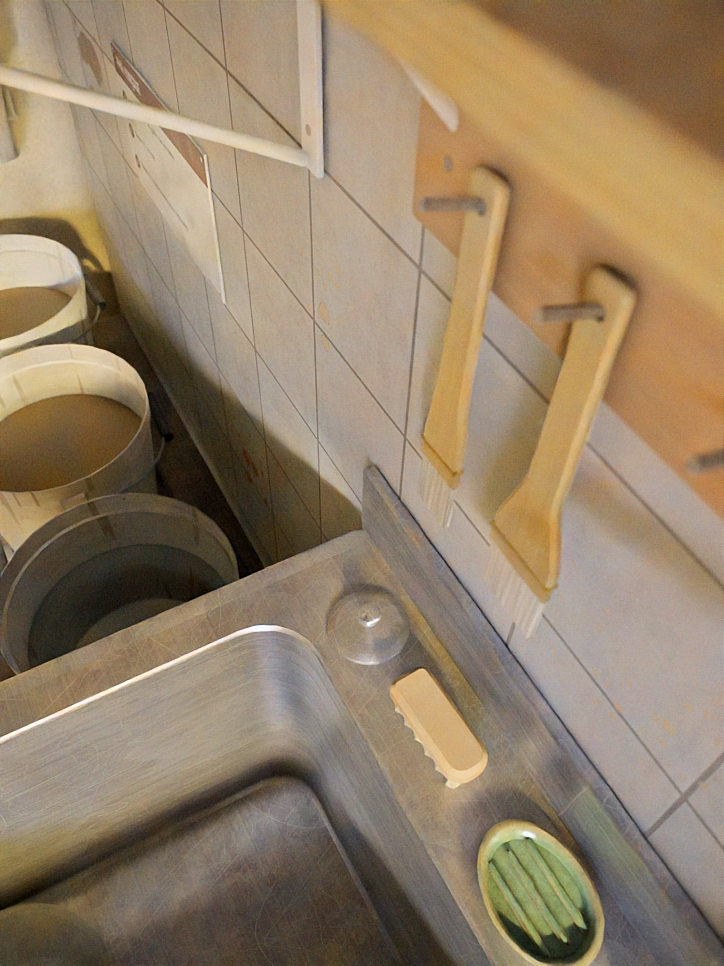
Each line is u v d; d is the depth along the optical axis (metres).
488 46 0.128
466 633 0.610
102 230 1.555
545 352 0.409
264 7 0.551
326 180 0.566
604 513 0.415
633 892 0.516
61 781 0.695
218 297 0.951
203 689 0.707
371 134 0.485
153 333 1.458
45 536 0.991
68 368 1.210
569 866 0.555
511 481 0.490
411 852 0.612
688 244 0.107
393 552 0.691
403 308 0.533
